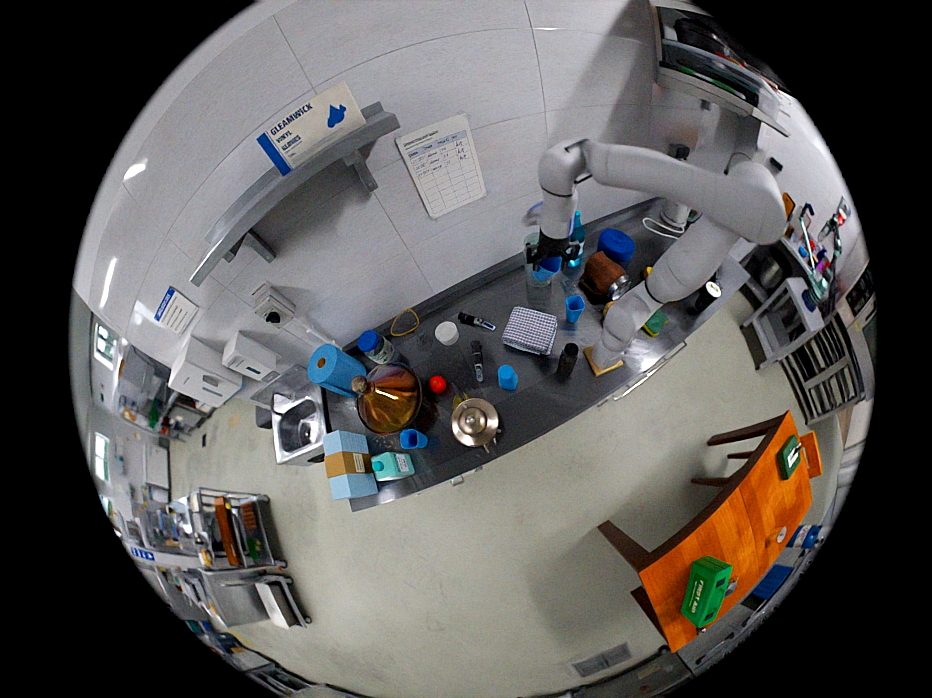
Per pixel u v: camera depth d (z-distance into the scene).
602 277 0.833
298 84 0.260
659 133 0.681
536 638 0.828
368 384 0.721
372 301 0.933
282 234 0.554
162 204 0.223
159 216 0.235
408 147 0.529
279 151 0.302
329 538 1.453
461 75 0.399
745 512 0.427
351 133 0.331
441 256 0.904
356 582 1.240
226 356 0.646
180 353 0.553
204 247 0.416
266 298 0.624
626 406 1.465
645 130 0.663
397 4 0.164
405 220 0.720
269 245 0.554
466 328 0.997
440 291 1.056
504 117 0.540
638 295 0.511
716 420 1.199
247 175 0.367
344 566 1.319
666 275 0.345
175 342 0.523
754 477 0.478
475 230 0.867
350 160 0.386
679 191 0.208
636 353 0.781
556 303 0.950
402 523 1.444
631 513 1.142
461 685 0.597
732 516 0.452
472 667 0.730
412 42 0.281
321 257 0.682
